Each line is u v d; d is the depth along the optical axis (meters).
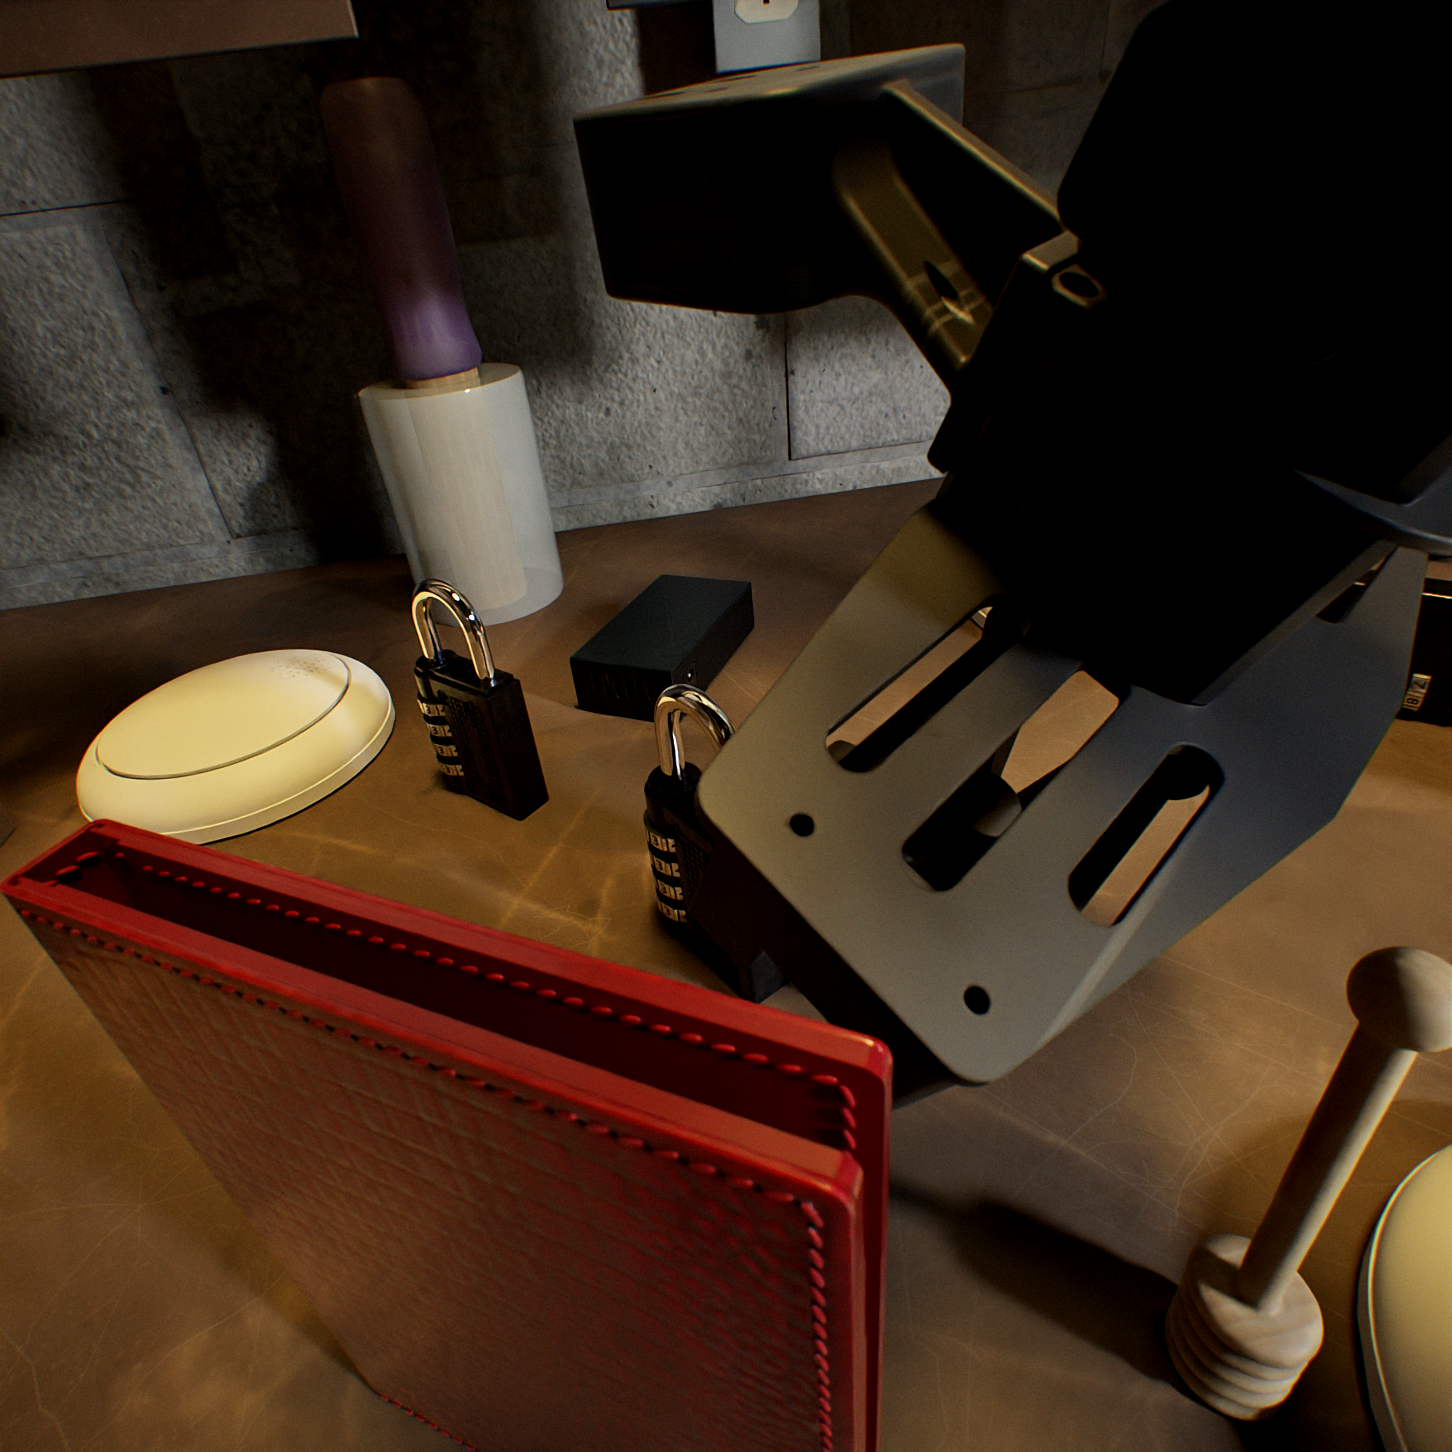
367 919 0.084
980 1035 0.081
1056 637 0.112
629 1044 0.076
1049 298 0.095
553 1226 0.080
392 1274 0.114
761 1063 0.070
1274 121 0.066
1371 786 0.289
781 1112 0.072
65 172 0.473
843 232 0.110
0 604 0.592
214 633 0.506
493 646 0.452
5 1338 0.184
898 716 0.119
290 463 0.568
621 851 0.300
